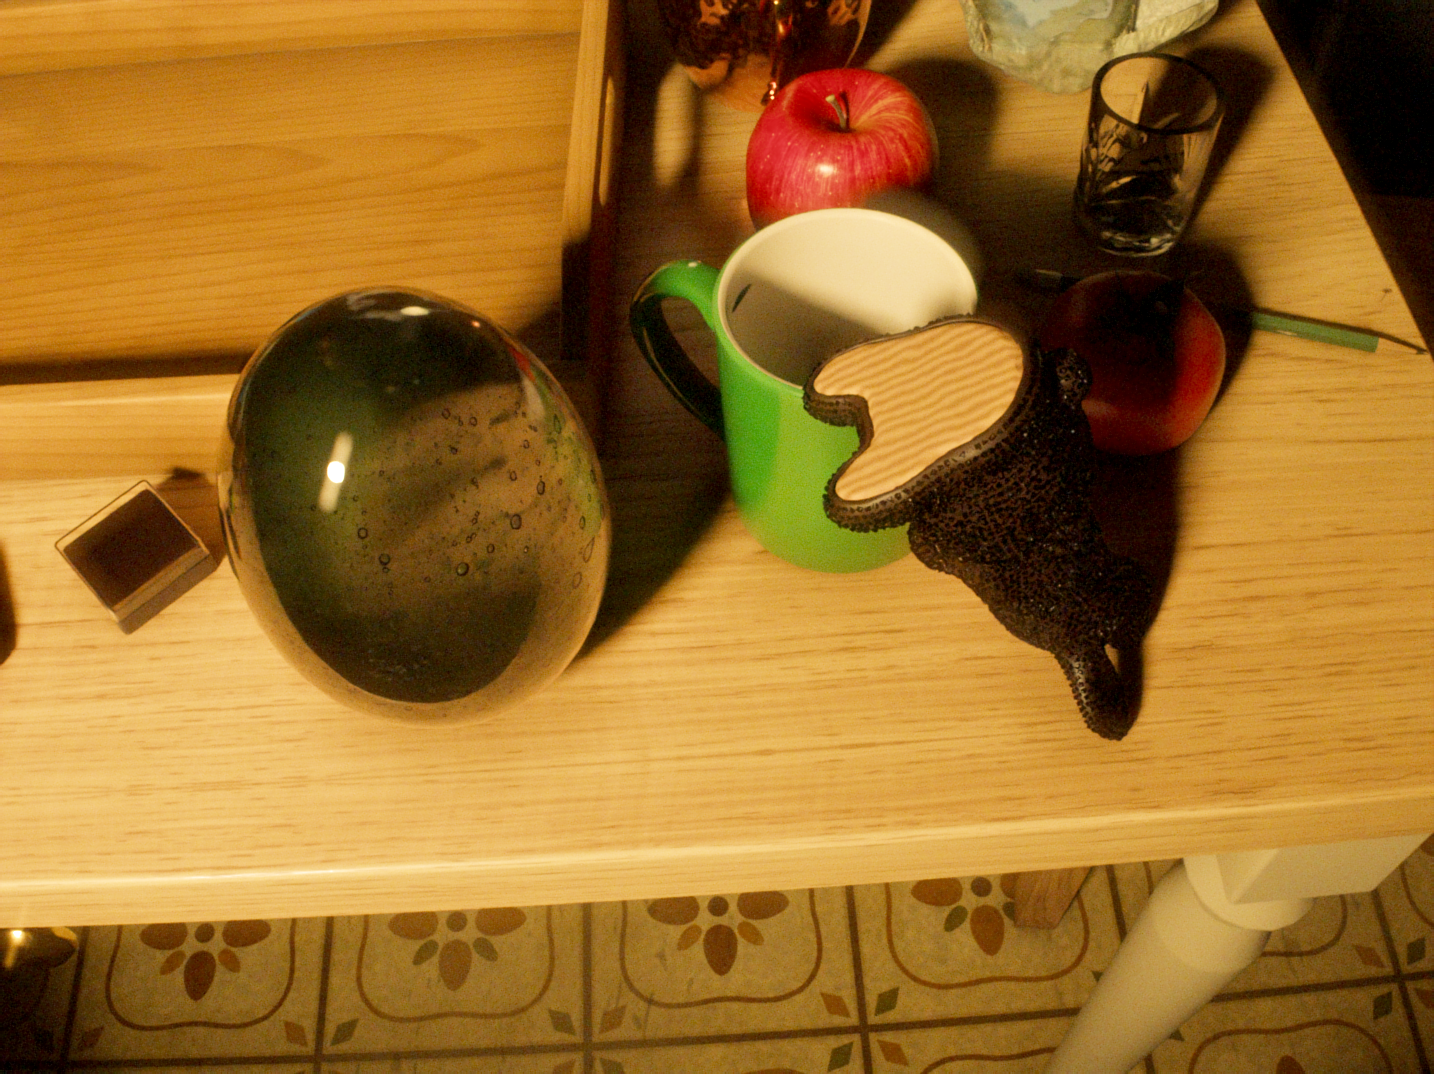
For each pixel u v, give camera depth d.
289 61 0.619
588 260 0.464
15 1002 1.132
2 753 0.431
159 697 0.440
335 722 0.431
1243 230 0.535
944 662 0.432
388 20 0.611
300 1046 1.103
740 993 1.111
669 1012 1.105
